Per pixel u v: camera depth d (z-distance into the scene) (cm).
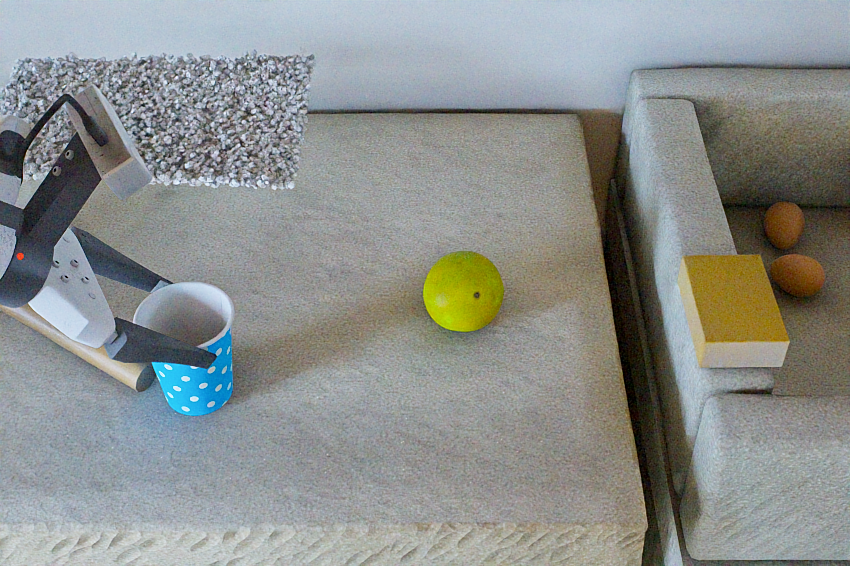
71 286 77.7
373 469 88.8
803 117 118.6
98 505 86.3
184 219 111.0
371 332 99.7
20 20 118.8
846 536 90.8
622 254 123.3
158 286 90.9
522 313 101.4
